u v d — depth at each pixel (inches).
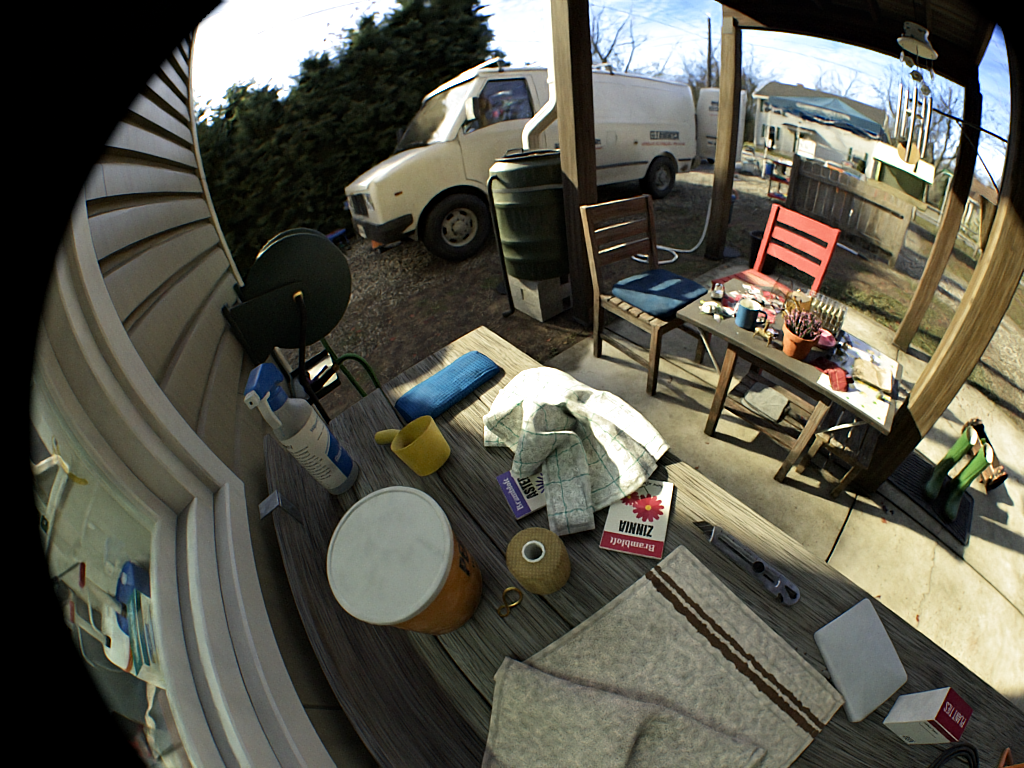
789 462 52.43
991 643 26.43
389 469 20.34
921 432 38.96
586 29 35.74
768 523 17.25
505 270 81.79
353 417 23.64
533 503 18.50
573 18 32.57
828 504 52.94
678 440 63.88
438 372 25.99
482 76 83.46
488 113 126.03
